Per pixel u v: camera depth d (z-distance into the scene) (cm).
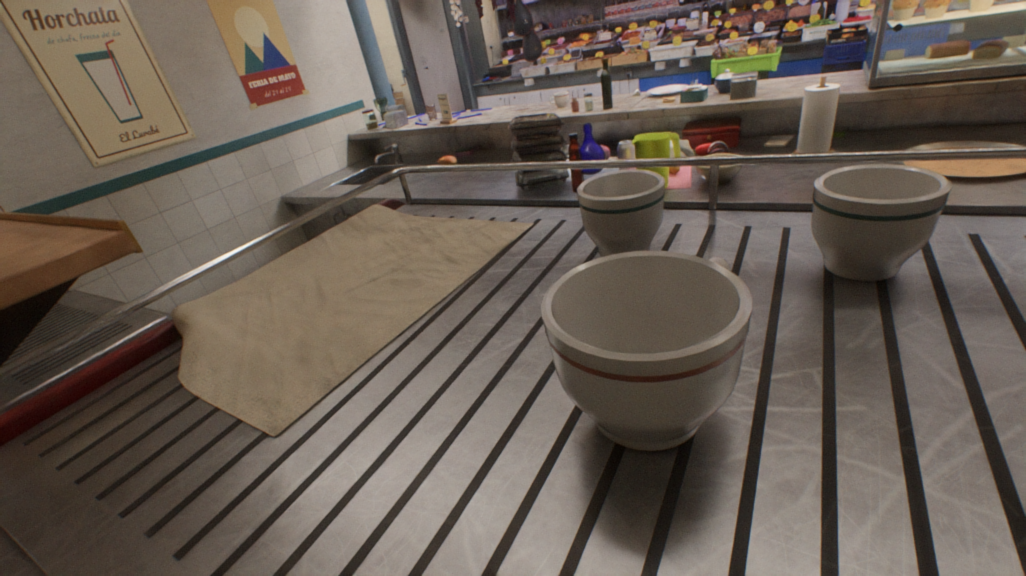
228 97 234.2
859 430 19.5
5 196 171.9
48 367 84.9
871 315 25.4
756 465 19.0
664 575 16.1
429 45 757.2
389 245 46.4
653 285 22.8
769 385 22.5
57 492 24.9
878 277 27.6
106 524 22.4
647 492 18.9
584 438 21.8
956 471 17.4
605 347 23.9
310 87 272.1
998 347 22.0
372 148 314.8
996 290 25.3
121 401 31.3
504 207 50.2
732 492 18.2
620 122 228.8
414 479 21.4
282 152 261.5
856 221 25.7
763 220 37.1
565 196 182.0
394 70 723.3
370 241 48.1
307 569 18.6
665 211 41.9
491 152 264.3
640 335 23.9
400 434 24.0
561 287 21.3
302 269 44.3
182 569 19.6
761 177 163.3
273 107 254.6
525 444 22.1
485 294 34.9
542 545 17.8
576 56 623.6
